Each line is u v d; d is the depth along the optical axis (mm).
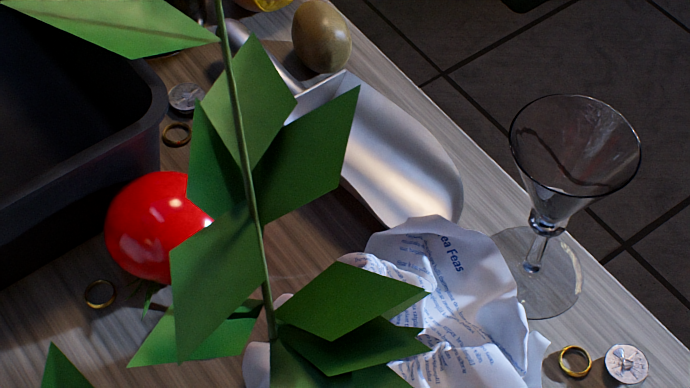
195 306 282
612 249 1486
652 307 1428
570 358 542
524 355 514
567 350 545
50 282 561
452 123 642
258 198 306
